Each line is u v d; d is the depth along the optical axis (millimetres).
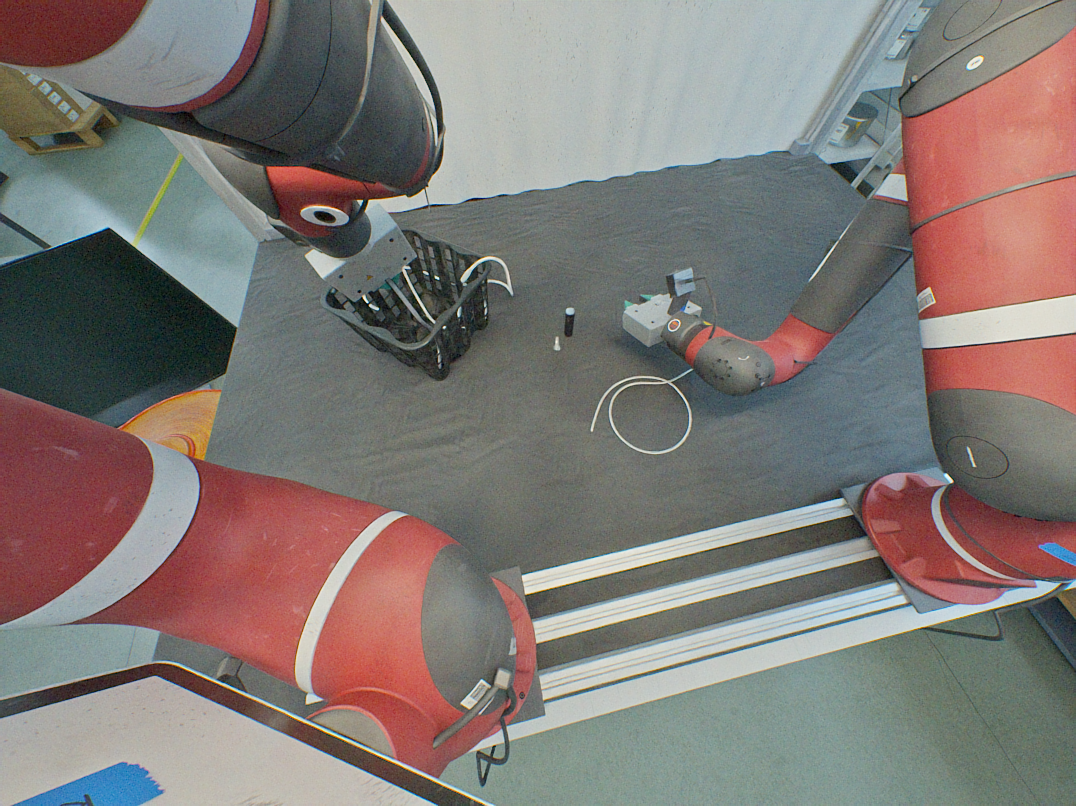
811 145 1164
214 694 190
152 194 2459
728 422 730
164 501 202
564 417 747
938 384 346
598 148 1067
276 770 153
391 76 171
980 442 321
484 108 919
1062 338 281
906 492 591
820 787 986
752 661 543
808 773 1000
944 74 315
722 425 728
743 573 571
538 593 592
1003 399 304
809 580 590
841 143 1744
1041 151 279
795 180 1121
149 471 199
